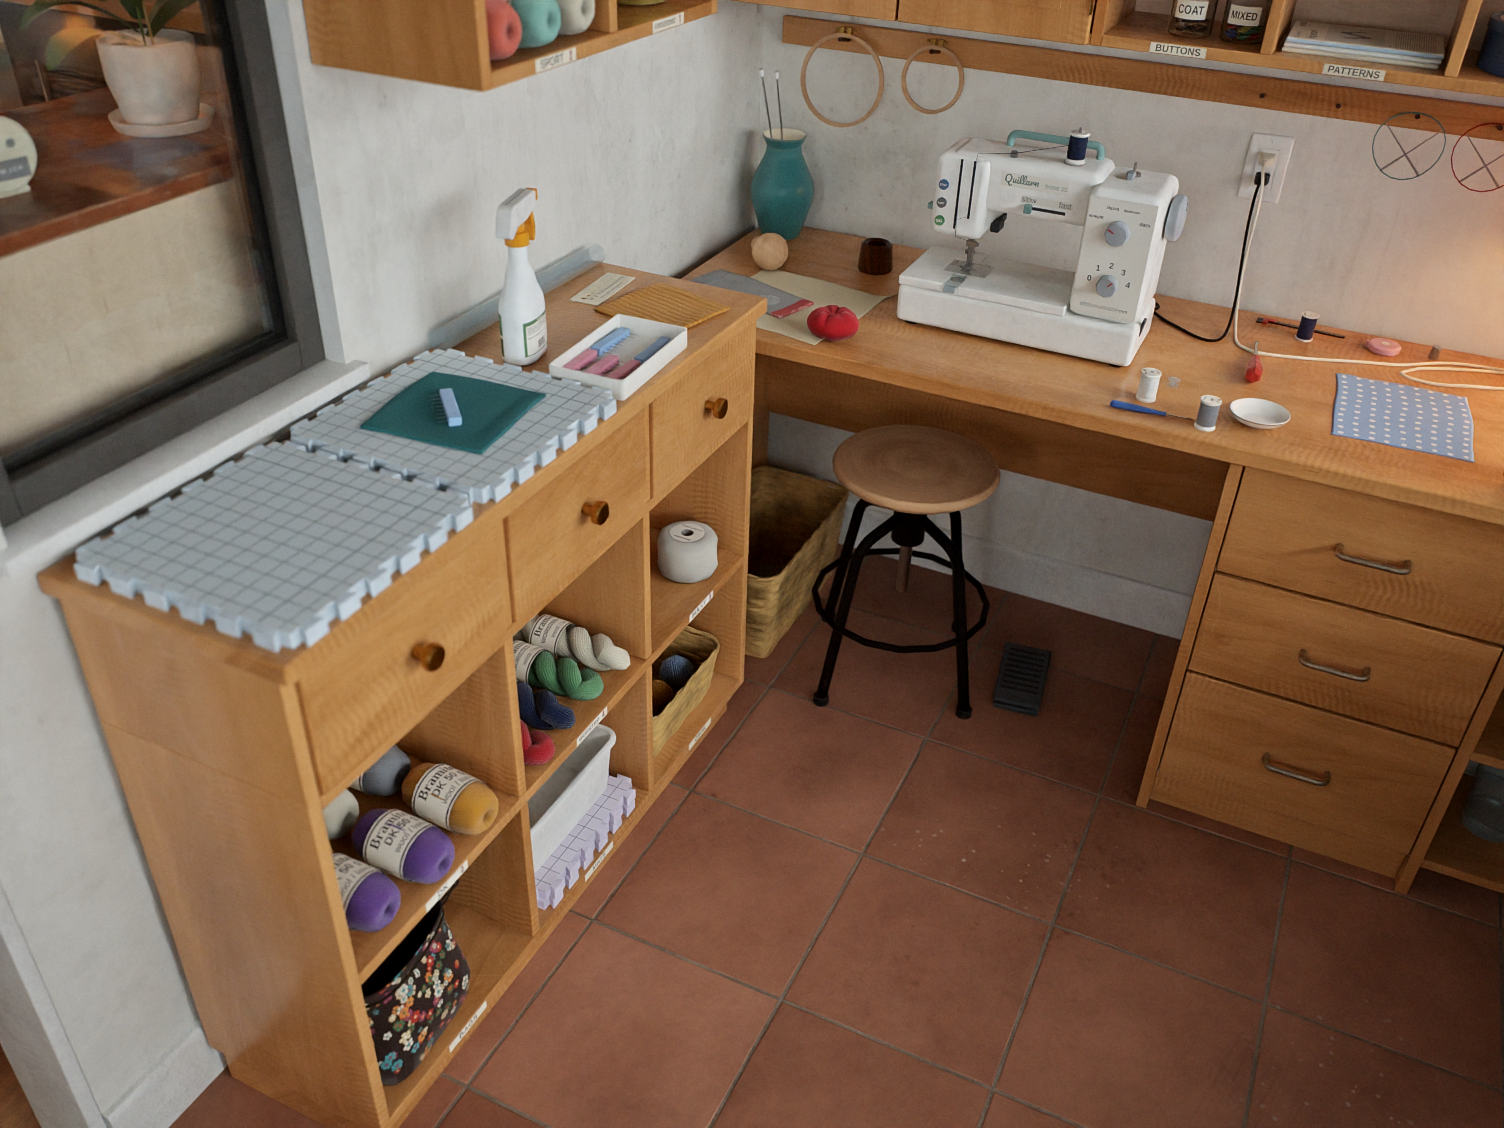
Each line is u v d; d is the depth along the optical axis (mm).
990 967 1983
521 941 1879
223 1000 1637
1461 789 2249
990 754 2397
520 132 1854
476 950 1863
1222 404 1983
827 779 2324
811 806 2265
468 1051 1826
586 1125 1737
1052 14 1979
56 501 1342
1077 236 2406
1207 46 1931
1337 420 1947
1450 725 1954
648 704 2046
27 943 1426
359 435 1531
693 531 2169
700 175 2402
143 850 1551
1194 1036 1891
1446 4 1969
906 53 2358
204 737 1324
